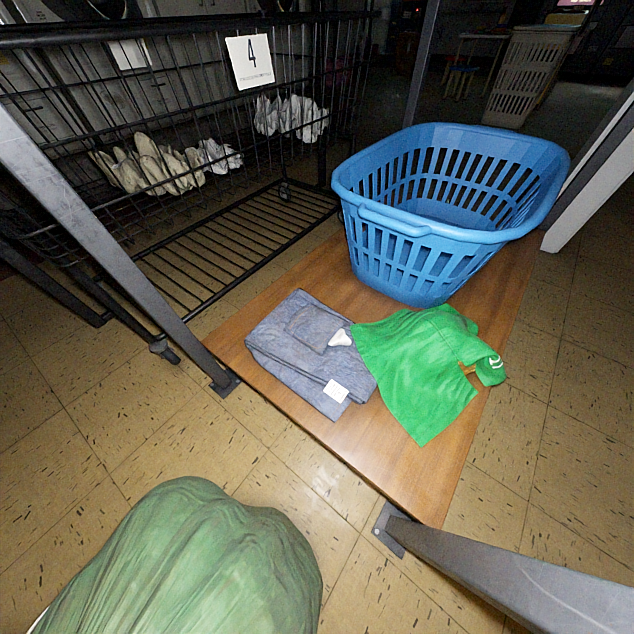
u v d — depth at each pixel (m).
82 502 0.598
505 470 0.623
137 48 0.726
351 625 0.472
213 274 1.098
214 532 0.309
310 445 0.666
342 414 0.498
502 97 2.166
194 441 0.677
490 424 0.691
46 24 0.587
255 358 0.559
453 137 0.778
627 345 0.839
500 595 0.181
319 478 0.619
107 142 1.463
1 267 1.155
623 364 0.796
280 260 1.150
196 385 0.777
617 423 0.687
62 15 1.146
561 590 0.145
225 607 0.240
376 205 0.466
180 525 0.312
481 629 0.466
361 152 0.629
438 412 0.495
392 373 0.529
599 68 3.397
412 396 0.516
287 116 0.901
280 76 2.109
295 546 0.431
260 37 0.510
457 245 0.447
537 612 0.151
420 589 0.500
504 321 0.634
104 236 0.334
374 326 0.619
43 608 0.493
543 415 0.703
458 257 0.473
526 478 0.612
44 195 0.273
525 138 0.684
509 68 2.033
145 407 0.737
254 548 0.308
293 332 0.579
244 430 0.693
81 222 0.309
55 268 1.143
